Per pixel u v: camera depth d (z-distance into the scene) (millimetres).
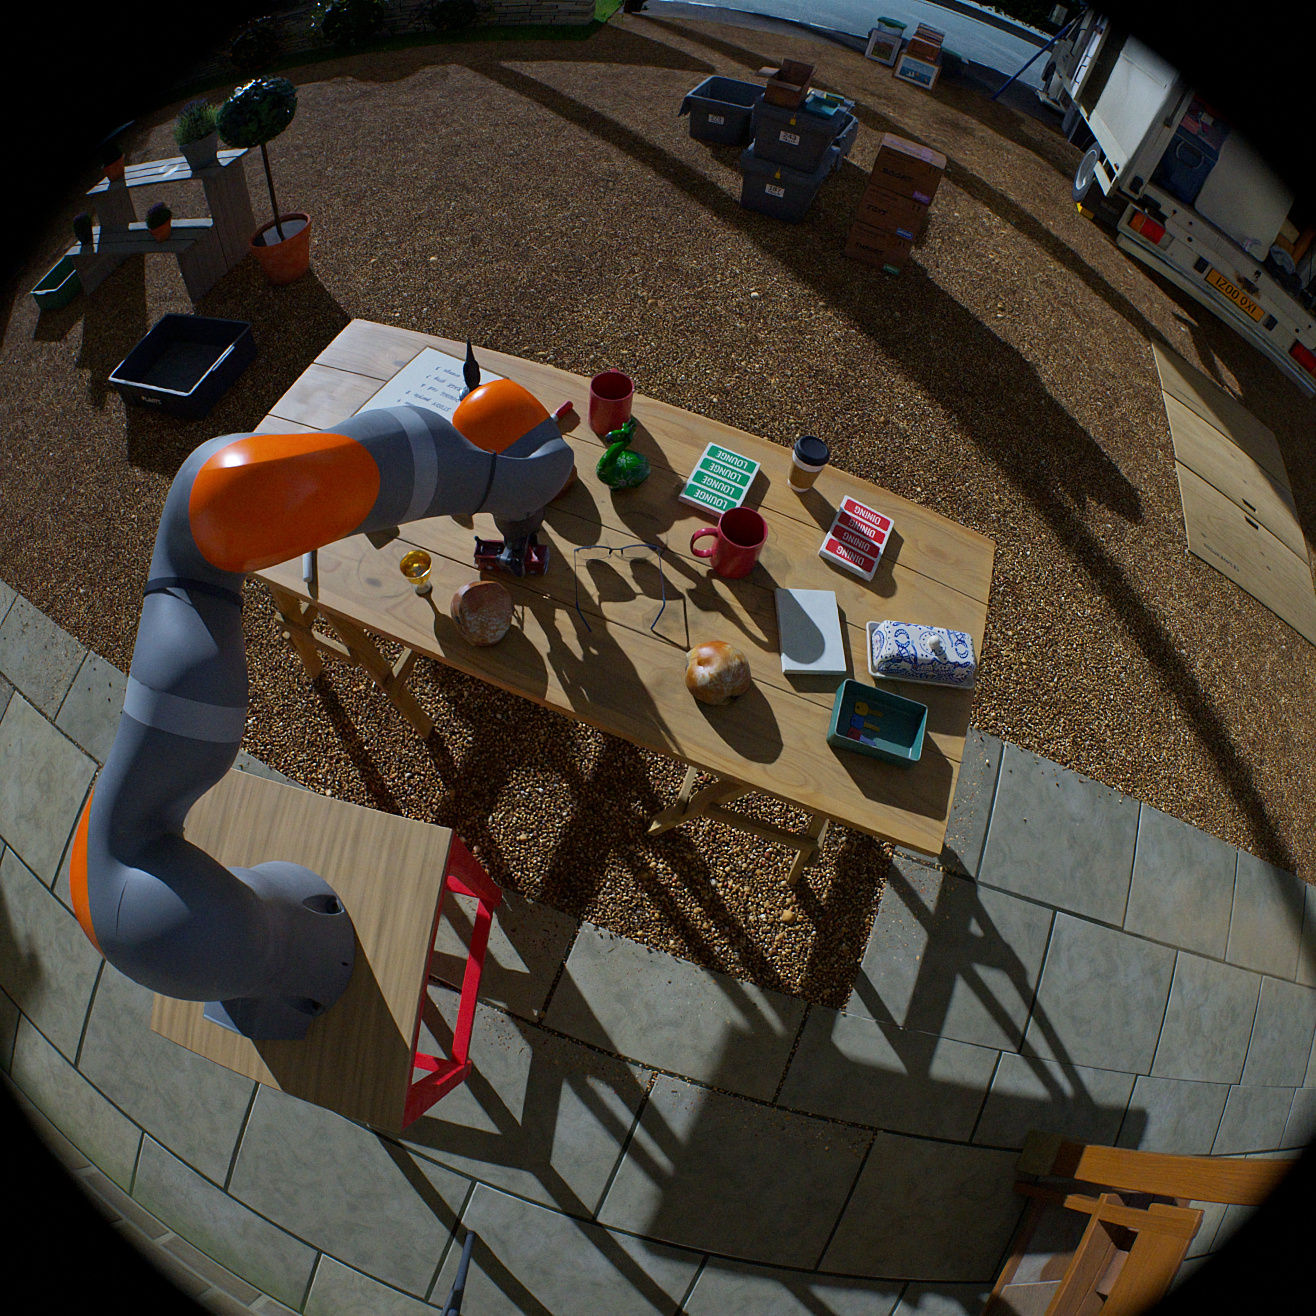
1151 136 2416
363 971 897
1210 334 3683
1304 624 2562
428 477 720
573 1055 1559
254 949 587
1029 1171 1445
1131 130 2712
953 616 1268
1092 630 2280
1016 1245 1299
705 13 5258
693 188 3087
